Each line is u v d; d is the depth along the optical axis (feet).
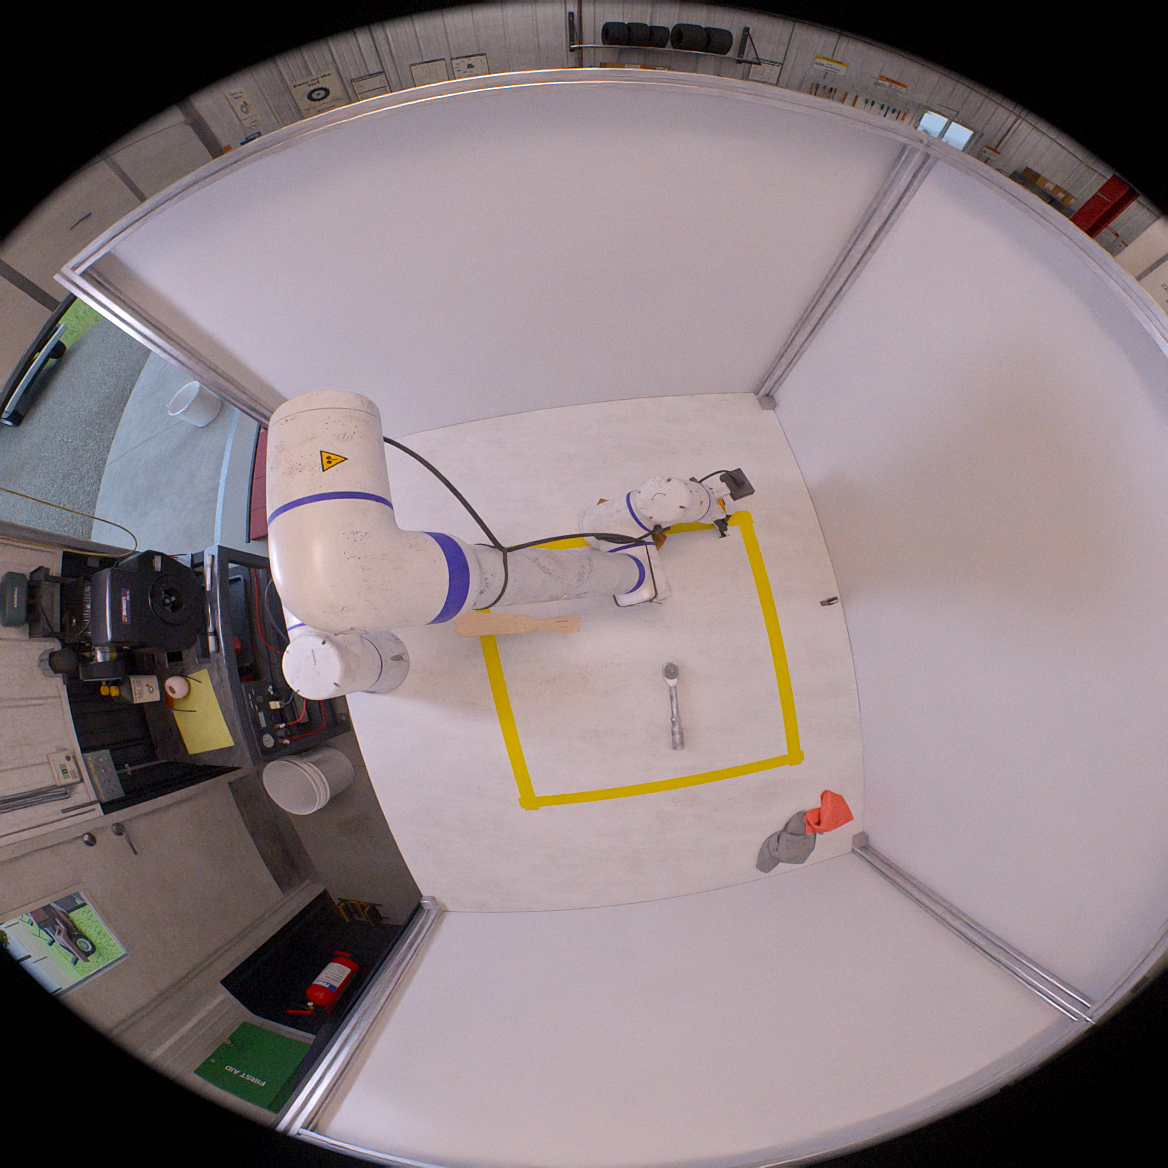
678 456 3.572
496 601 1.546
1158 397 0.454
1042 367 0.948
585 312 2.296
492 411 3.508
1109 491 0.867
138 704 3.408
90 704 2.611
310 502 0.960
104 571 2.262
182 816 3.491
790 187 1.085
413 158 0.772
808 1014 1.129
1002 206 0.487
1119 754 0.815
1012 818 1.408
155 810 3.076
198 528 6.131
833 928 2.014
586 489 3.530
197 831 3.605
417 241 1.370
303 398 1.001
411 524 3.493
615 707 3.312
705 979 1.771
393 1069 0.718
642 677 3.342
